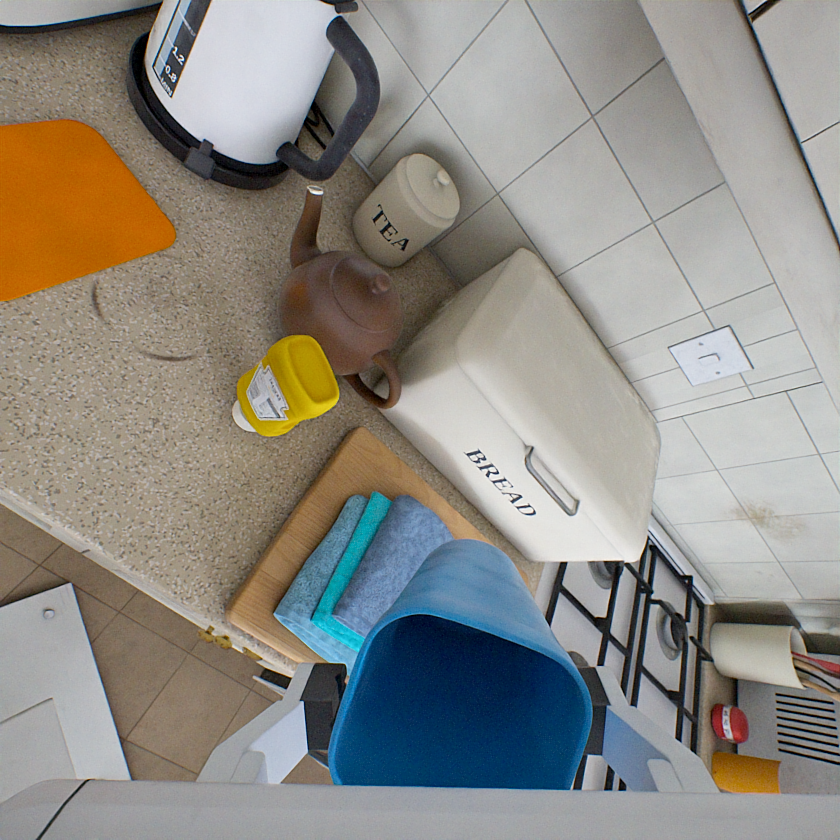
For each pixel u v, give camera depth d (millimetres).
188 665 1150
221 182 533
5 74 420
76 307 410
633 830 88
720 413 753
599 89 519
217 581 429
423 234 610
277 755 123
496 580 160
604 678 137
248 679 1229
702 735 948
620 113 526
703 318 654
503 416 505
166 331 455
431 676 183
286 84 454
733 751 1018
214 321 490
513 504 624
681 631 964
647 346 721
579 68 513
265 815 91
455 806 93
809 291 325
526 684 165
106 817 91
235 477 463
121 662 1067
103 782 99
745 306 619
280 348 376
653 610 961
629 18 468
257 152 518
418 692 172
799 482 785
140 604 1117
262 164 540
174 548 413
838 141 250
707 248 588
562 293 639
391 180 580
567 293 713
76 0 442
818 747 922
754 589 1044
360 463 539
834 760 894
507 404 499
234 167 529
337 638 450
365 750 138
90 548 389
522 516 636
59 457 376
